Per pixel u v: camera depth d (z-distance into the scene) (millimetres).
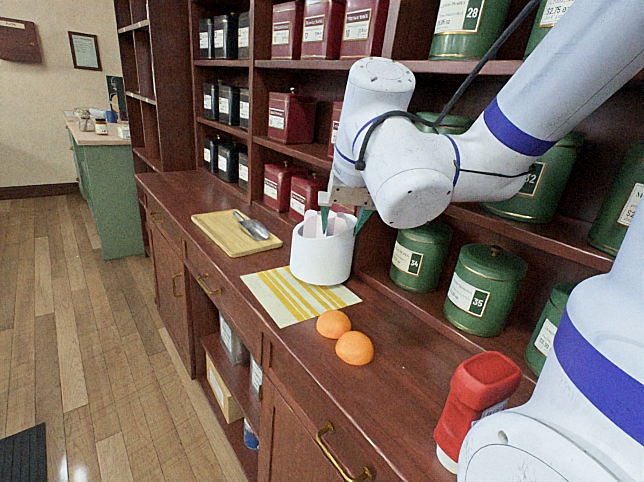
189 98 1661
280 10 983
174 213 1161
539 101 377
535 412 206
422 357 628
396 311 756
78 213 3276
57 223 3026
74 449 1265
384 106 472
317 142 1205
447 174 444
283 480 840
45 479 1162
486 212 604
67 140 3540
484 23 571
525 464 196
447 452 413
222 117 1438
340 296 787
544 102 374
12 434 1293
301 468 743
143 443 1310
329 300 768
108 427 1355
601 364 168
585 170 607
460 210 616
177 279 1382
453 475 434
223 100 1400
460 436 397
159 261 1619
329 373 571
